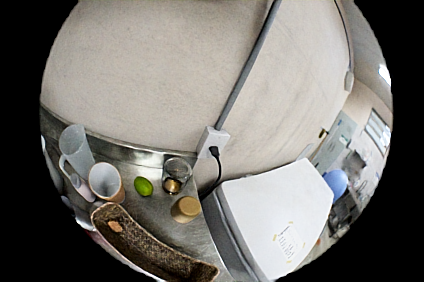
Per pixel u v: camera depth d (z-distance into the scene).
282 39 0.263
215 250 0.139
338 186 0.451
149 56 0.198
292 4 0.188
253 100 0.356
